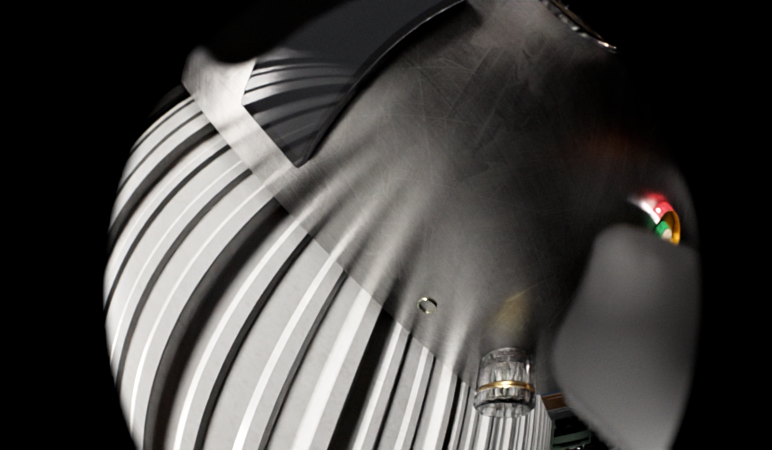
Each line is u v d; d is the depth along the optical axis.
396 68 0.111
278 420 0.207
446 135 0.147
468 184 0.173
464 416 0.495
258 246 0.249
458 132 0.142
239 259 0.222
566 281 0.196
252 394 0.193
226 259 0.201
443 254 0.241
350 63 0.100
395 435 0.334
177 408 0.092
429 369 0.437
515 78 0.087
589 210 0.130
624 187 0.087
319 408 0.244
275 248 0.267
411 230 0.232
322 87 0.118
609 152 0.079
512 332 0.294
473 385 0.476
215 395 0.149
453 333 0.344
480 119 0.126
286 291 0.271
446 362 0.426
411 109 0.138
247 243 0.235
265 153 0.198
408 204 0.210
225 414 0.152
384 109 0.143
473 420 0.511
